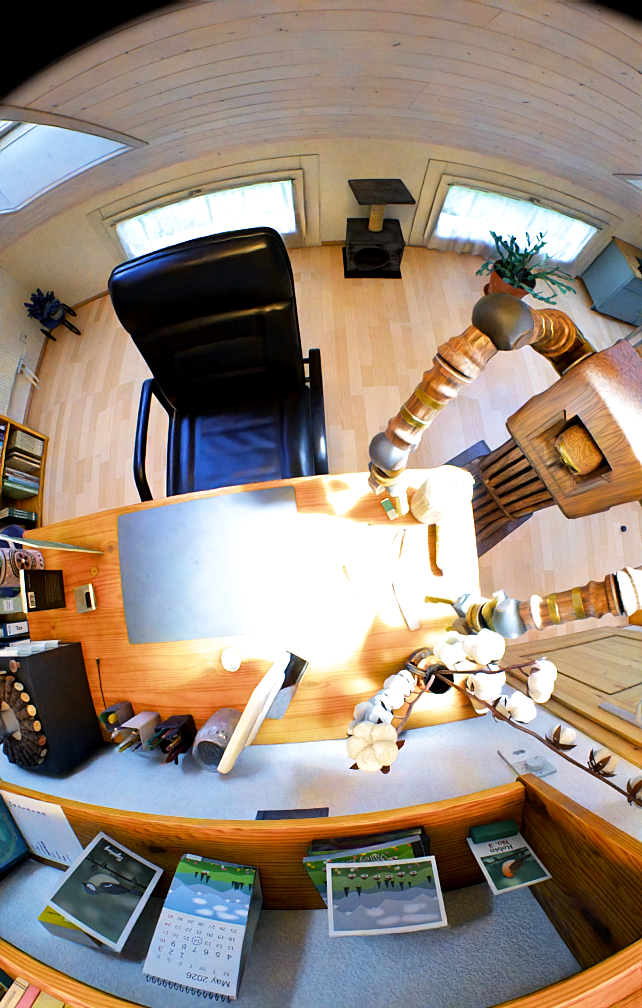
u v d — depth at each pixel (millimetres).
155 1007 127
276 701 703
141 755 812
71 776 616
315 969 244
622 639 1489
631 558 1861
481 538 1475
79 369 1404
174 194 832
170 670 849
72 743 665
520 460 939
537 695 469
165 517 837
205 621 858
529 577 1767
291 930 310
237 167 803
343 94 334
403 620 925
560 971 194
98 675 816
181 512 843
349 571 906
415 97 354
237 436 1020
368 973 240
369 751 376
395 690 598
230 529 862
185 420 979
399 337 1657
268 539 876
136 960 189
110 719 720
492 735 879
